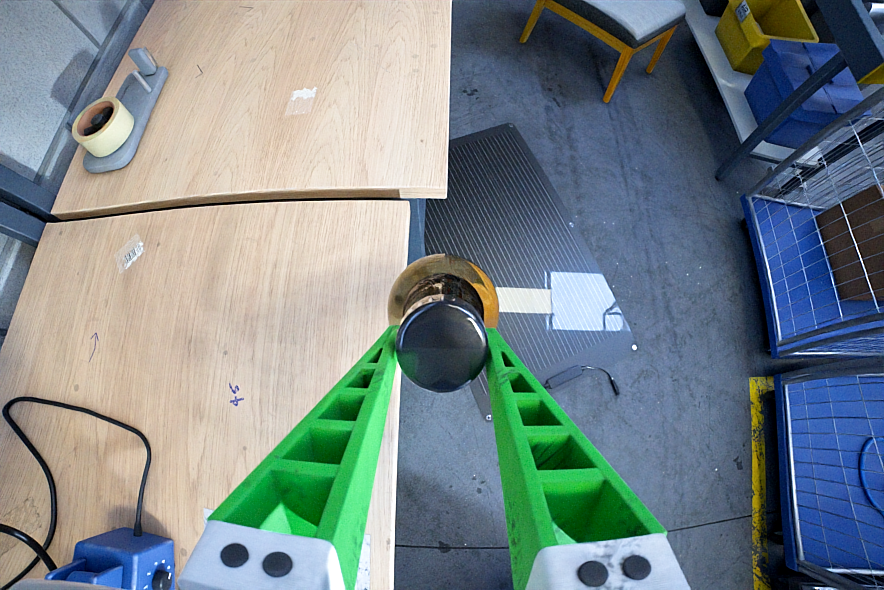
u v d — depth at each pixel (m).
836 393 1.167
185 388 0.480
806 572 0.981
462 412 1.350
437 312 0.120
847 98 1.135
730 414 1.327
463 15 1.898
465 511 1.261
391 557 0.429
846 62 0.919
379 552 0.430
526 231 1.522
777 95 1.243
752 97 1.396
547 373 1.379
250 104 0.608
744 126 1.393
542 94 1.722
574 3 1.383
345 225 0.540
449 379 0.122
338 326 0.503
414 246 0.742
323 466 0.071
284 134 0.586
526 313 1.437
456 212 1.543
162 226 0.546
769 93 1.285
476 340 0.120
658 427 1.324
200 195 0.561
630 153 1.637
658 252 1.506
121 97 0.609
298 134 0.585
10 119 0.536
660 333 1.417
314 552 0.051
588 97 1.725
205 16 0.703
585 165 1.612
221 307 0.510
